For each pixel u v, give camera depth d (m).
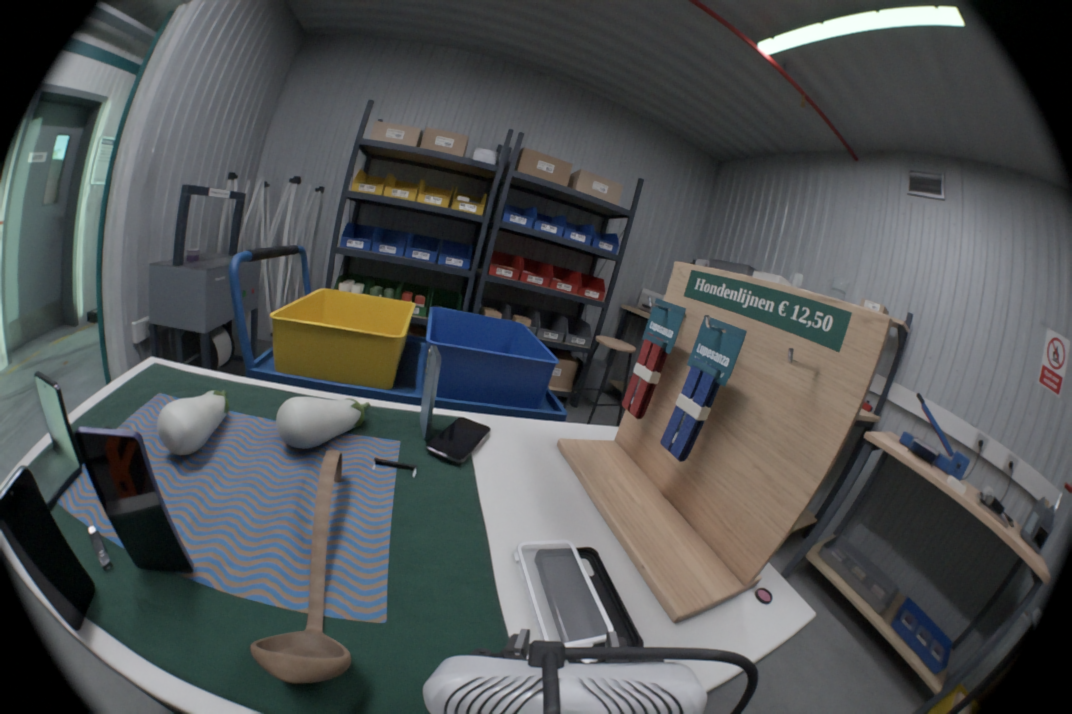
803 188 1.938
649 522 0.453
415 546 0.337
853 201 1.526
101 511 0.136
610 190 2.320
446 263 2.175
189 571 0.170
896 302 1.277
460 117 2.169
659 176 2.745
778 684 0.645
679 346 0.554
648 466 0.579
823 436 0.297
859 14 0.397
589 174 2.242
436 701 0.067
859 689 0.471
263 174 1.872
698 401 0.427
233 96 1.131
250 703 0.101
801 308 0.344
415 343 1.132
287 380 0.636
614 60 1.753
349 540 0.310
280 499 0.319
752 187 2.451
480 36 1.723
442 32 1.684
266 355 0.691
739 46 1.132
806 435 0.318
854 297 1.577
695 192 2.882
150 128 0.607
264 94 1.445
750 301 0.423
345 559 0.285
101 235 0.613
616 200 2.359
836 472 1.556
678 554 0.393
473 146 2.284
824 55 0.819
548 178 2.176
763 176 2.317
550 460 0.594
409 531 0.355
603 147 2.532
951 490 0.545
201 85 0.801
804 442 0.319
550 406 0.924
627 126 2.498
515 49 1.862
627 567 0.381
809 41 0.757
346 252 1.937
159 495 0.147
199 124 0.968
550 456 0.607
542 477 0.538
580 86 2.270
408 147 1.805
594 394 3.050
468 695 0.068
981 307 0.689
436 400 0.750
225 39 0.740
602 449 0.642
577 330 2.914
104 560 0.097
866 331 0.259
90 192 0.868
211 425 0.331
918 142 0.850
